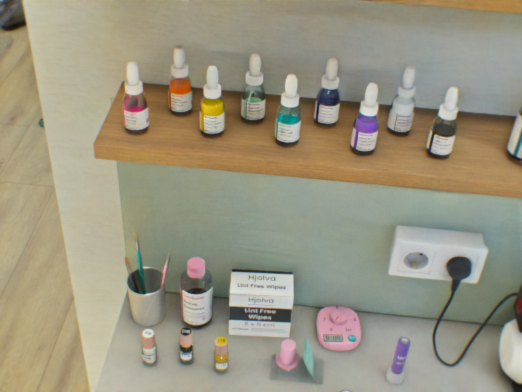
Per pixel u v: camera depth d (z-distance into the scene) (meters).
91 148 1.206
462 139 1.036
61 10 1.051
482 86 1.068
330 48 1.051
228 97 1.092
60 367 2.341
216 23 1.042
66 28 1.069
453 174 0.972
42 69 1.117
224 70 1.090
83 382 2.301
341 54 1.055
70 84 1.130
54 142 1.205
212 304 1.328
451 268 1.209
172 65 1.010
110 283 1.411
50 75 1.123
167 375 1.256
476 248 1.202
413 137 1.034
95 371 1.596
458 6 0.816
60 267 2.679
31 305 2.533
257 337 1.329
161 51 1.079
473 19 1.004
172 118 1.042
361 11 1.011
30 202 2.947
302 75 1.083
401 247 1.213
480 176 0.972
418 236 1.221
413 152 1.006
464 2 0.812
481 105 1.088
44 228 2.834
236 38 1.054
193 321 1.317
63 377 2.312
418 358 1.310
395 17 1.012
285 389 1.246
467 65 1.049
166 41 1.068
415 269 1.243
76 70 1.113
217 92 0.968
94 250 1.357
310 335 1.339
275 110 1.071
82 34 1.073
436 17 1.007
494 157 1.006
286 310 1.286
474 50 1.033
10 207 2.918
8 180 3.047
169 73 1.101
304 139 1.018
